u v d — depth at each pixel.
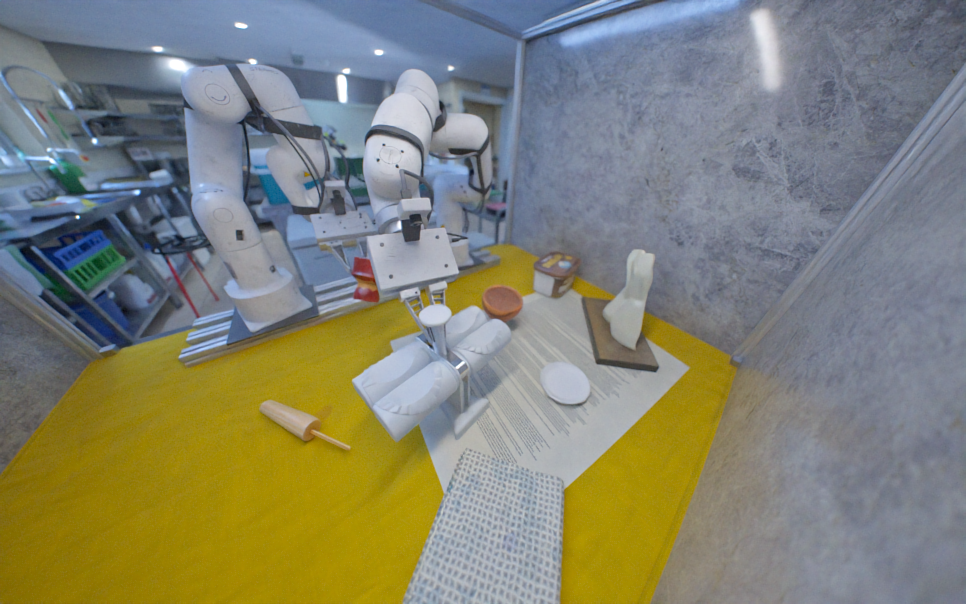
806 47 0.333
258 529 0.261
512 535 0.260
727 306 0.528
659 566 0.253
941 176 0.214
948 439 0.099
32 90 1.802
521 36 0.686
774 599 0.126
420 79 0.386
